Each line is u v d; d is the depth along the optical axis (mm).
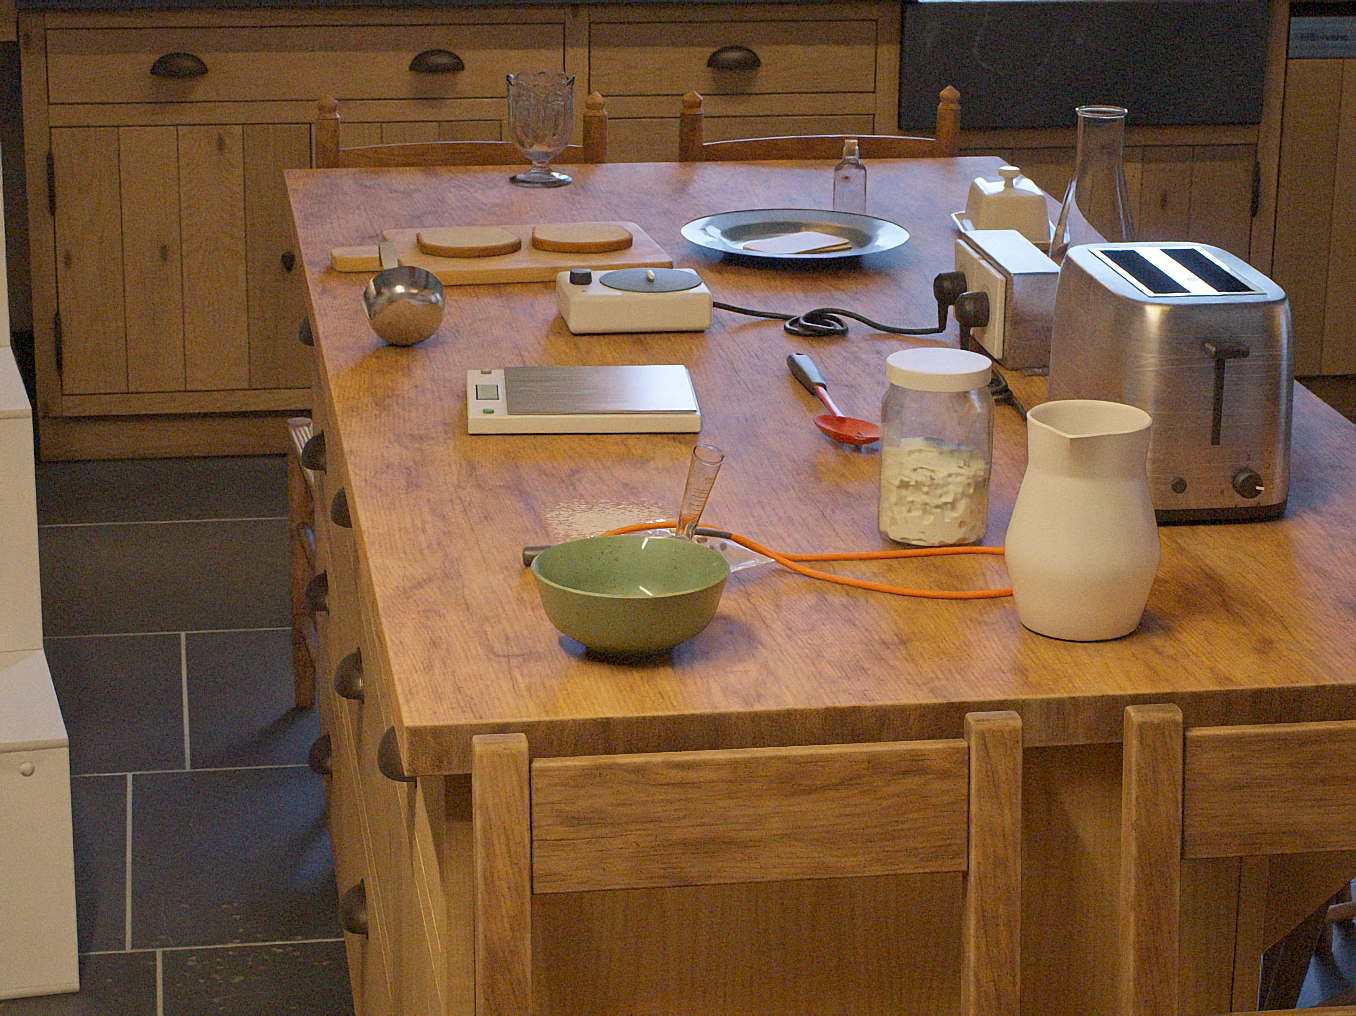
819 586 2533
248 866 4265
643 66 5978
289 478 4721
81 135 5850
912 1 5998
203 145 5891
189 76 5849
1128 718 2282
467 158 4166
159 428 6087
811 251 3659
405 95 5923
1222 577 2568
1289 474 2850
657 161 6036
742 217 3773
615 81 5978
